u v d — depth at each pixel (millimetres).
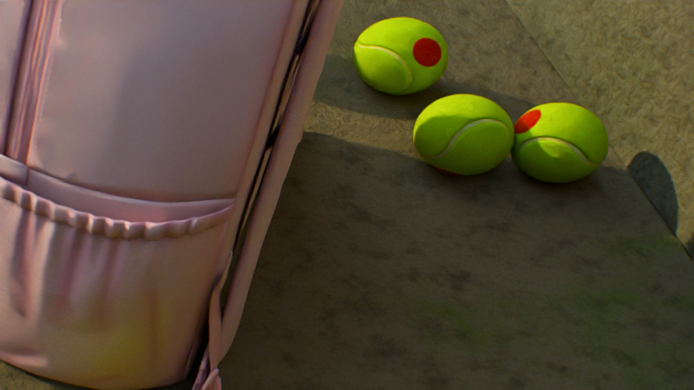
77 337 781
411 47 1067
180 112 682
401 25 1077
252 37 662
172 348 810
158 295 757
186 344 818
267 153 878
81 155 703
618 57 1094
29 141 710
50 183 720
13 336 802
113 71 672
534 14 1201
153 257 732
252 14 655
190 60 665
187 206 722
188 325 801
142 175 706
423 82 1084
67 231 726
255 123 695
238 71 672
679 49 1023
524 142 1035
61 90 685
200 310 799
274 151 747
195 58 665
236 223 770
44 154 710
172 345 807
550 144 1022
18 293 766
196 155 700
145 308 763
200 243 742
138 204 717
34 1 669
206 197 724
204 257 753
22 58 686
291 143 743
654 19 1047
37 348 802
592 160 1032
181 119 685
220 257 770
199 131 691
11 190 719
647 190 1075
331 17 690
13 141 714
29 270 749
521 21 1222
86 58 672
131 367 810
